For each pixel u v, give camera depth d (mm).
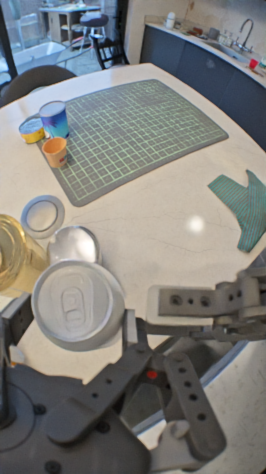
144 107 609
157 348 1021
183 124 598
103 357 370
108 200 478
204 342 957
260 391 330
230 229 491
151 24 1234
